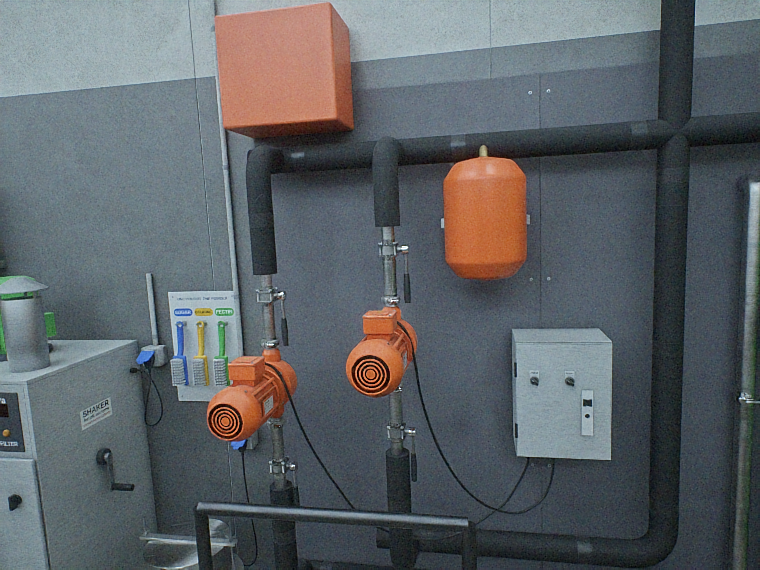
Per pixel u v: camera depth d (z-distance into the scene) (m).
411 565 1.818
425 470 2.082
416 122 1.904
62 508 1.834
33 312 1.805
